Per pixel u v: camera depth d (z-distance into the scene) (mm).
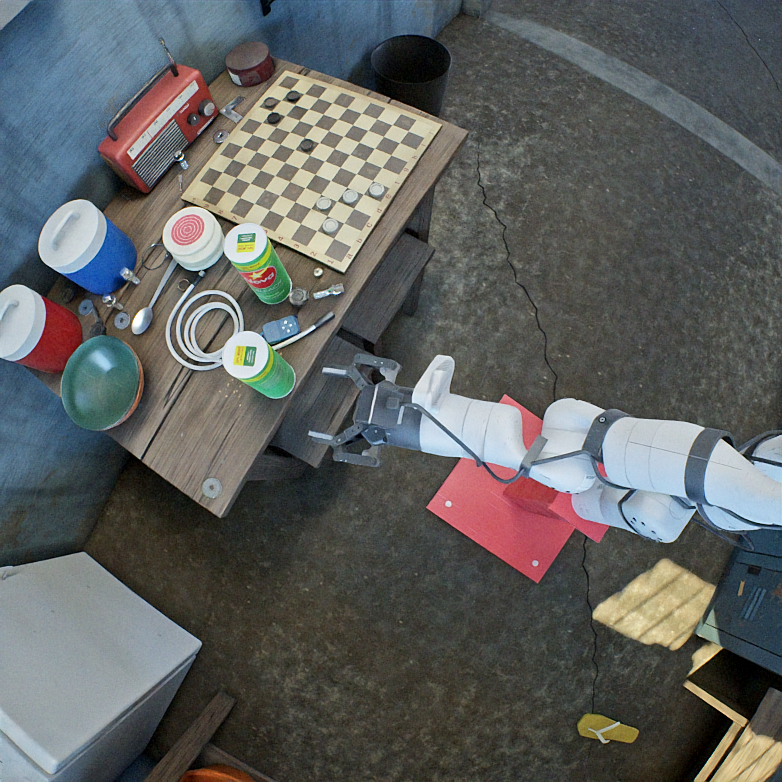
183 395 793
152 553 1462
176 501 1489
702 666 1382
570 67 1767
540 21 1820
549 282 1599
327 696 1389
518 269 1606
